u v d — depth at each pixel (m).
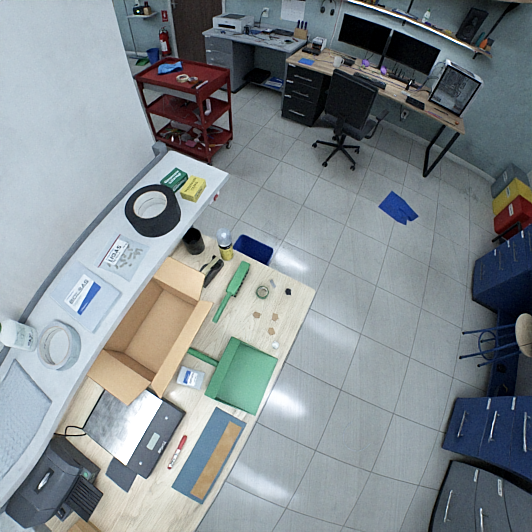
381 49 2.166
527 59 1.593
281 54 2.858
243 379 0.841
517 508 0.864
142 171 0.610
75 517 0.555
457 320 1.909
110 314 0.460
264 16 2.465
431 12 1.697
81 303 0.450
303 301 0.991
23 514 0.478
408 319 1.890
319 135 2.830
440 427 1.512
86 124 0.459
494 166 2.609
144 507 0.603
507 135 2.212
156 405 0.743
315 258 2.079
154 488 0.644
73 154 0.466
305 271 2.019
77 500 0.531
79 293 0.458
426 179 2.660
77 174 0.501
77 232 0.574
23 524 0.472
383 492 1.301
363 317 1.877
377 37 2.078
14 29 0.251
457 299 1.999
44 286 0.457
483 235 2.368
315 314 1.863
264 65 3.089
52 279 0.474
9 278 0.417
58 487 0.512
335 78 1.809
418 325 1.872
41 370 0.391
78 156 0.481
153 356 0.849
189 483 0.666
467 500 1.033
